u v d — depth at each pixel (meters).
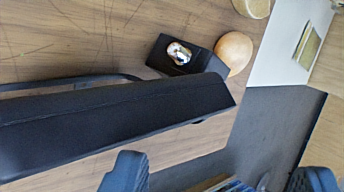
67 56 0.291
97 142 0.150
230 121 0.623
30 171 0.125
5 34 0.243
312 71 1.390
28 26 0.254
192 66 0.332
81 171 0.361
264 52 0.924
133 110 0.175
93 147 0.148
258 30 0.566
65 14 0.274
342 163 4.850
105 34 0.314
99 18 0.302
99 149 0.150
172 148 0.494
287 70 1.135
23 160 0.125
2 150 0.123
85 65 0.310
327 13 1.239
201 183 2.692
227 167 3.045
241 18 0.504
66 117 0.145
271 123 3.566
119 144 0.161
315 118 5.105
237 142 2.996
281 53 1.029
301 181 0.127
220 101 0.237
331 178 0.120
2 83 0.255
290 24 0.994
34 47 0.264
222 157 2.856
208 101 0.227
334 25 1.329
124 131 0.164
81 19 0.288
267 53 0.943
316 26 1.196
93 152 0.148
